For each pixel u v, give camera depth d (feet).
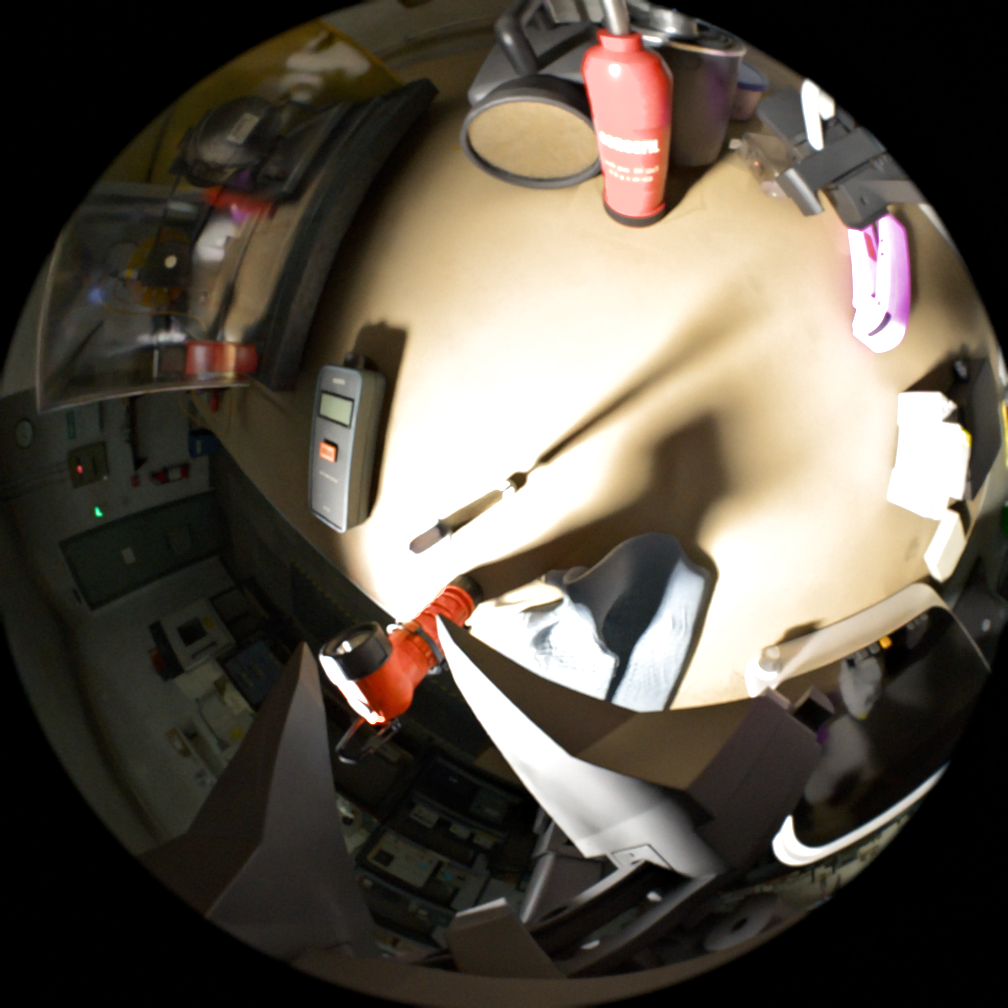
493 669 0.193
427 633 0.574
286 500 1.086
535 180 0.449
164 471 5.509
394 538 0.881
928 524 0.248
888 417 0.295
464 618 0.702
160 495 5.711
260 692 4.894
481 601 0.802
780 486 0.473
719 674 0.614
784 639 0.523
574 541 0.679
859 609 0.406
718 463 0.521
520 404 0.643
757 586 0.535
